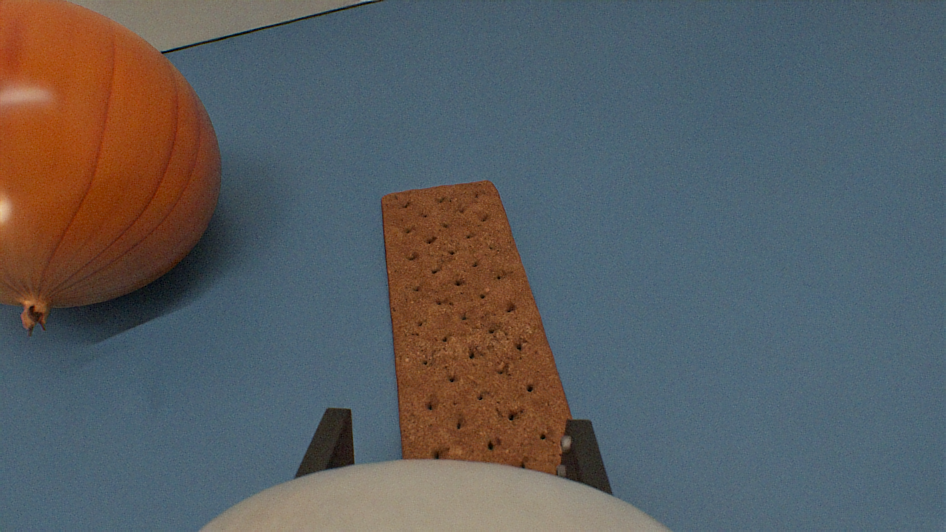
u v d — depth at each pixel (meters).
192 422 0.131
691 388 0.134
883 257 0.162
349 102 0.231
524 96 0.231
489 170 0.196
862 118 0.213
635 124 0.214
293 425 0.130
